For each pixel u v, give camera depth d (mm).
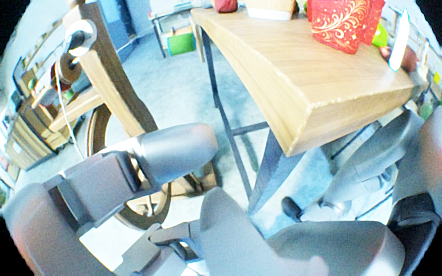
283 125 72
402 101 79
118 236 591
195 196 669
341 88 51
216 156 883
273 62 67
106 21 1584
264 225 614
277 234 180
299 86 53
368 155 165
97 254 481
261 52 76
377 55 99
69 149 1085
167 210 490
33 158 845
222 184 773
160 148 55
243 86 1287
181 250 69
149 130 341
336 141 838
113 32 1939
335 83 54
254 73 90
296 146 68
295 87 53
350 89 51
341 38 74
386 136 127
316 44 89
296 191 694
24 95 1157
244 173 633
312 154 811
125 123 279
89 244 514
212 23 171
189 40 424
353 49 77
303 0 763
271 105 80
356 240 53
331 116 55
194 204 717
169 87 1426
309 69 62
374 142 156
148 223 333
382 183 151
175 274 52
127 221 251
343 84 53
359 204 550
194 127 62
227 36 123
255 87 97
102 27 150
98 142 238
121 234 601
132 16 3504
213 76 909
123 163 55
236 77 1394
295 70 61
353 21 55
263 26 125
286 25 133
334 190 281
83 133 1205
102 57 166
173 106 1219
